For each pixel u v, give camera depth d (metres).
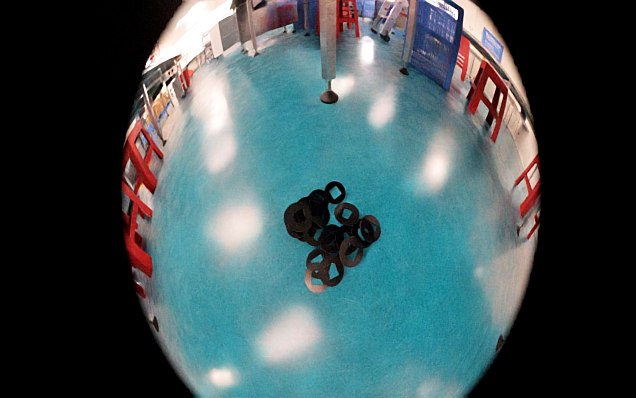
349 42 0.991
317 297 0.247
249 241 0.291
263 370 0.164
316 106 0.493
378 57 0.805
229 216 0.315
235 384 0.120
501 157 0.464
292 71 0.667
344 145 0.405
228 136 0.453
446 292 0.223
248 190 0.347
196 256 0.258
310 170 0.370
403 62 0.825
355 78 0.604
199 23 2.048
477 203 0.316
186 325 0.151
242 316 0.216
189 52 2.765
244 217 0.315
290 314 0.230
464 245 0.265
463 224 0.291
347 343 0.206
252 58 0.978
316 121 0.454
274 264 0.272
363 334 0.212
